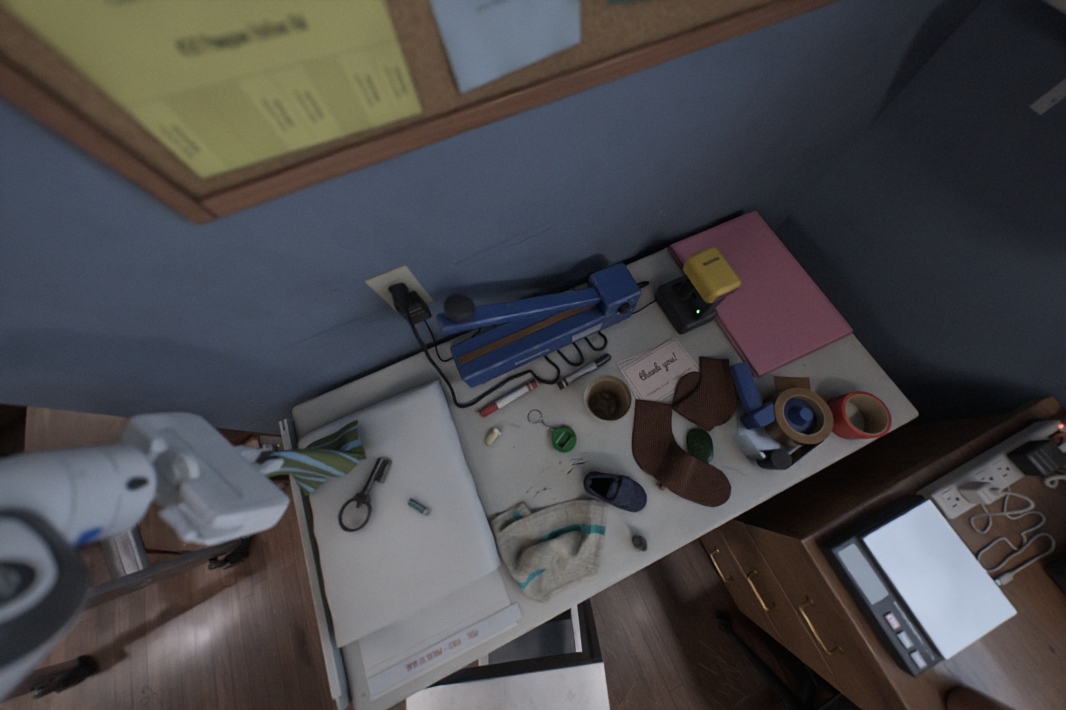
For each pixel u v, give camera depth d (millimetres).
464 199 458
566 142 448
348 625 519
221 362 530
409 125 336
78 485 265
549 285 770
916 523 548
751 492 616
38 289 331
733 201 800
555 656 662
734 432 652
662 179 608
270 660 1159
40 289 332
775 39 449
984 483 547
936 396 869
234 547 1218
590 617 804
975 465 587
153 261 354
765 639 1146
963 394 813
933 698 508
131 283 364
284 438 653
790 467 629
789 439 605
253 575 1244
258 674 1147
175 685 1143
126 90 236
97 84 228
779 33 443
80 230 304
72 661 1126
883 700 576
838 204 893
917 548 536
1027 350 681
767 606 874
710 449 636
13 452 1413
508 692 608
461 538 553
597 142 471
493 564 550
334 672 531
